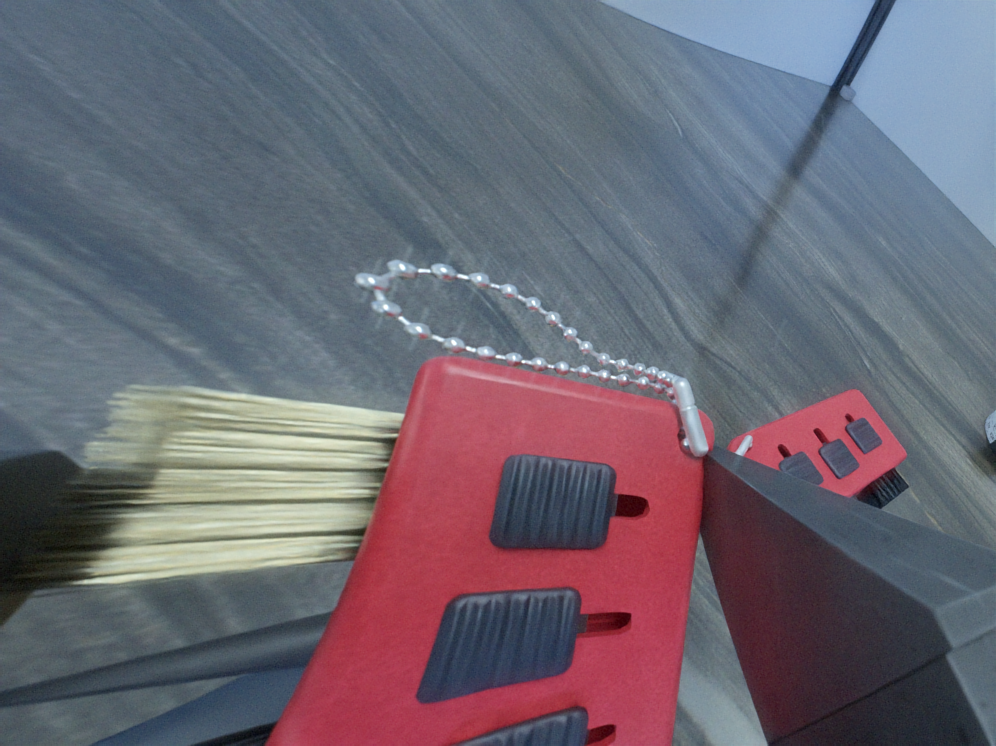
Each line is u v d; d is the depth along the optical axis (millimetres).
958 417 394
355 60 229
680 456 103
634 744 96
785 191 424
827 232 428
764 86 538
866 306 400
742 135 435
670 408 101
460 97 253
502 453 76
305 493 65
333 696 66
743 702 182
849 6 591
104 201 156
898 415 348
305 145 194
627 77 368
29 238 145
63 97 167
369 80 227
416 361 171
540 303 95
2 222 145
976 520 338
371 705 68
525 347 201
